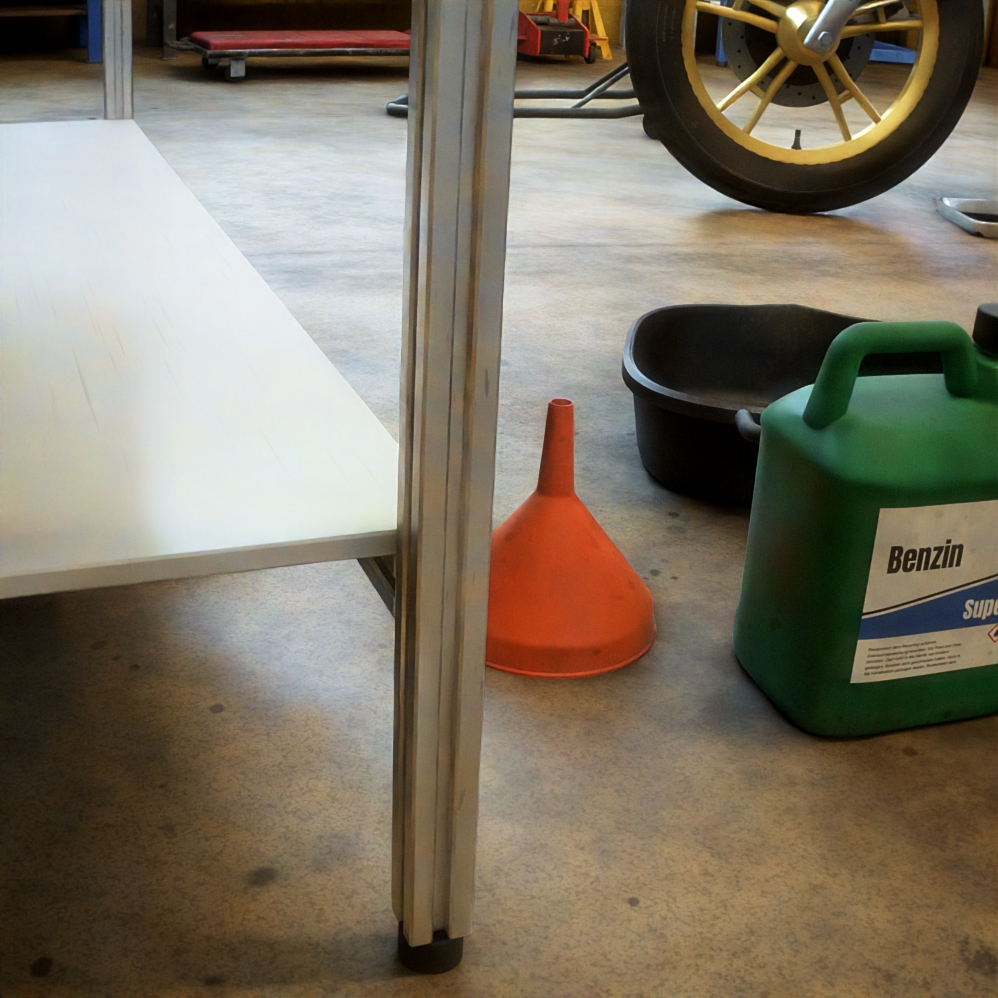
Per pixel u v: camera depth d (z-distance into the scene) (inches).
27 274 38.33
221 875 29.08
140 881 28.67
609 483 50.12
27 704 34.60
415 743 24.44
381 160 107.27
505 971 26.94
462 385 22.42
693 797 32.75
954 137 142.05
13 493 24.62
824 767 34.14
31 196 48.02
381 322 66.92
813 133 135.76
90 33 161.61
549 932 28.09
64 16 179.72
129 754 32.94
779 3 94.23
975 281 82.47
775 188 95.07
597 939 27.96
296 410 29.28
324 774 32.78
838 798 32.94
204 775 32.39
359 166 104.49
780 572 35.77
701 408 46.76
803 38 90.32
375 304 69.75
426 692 24.08
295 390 30.42
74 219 44.85
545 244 83.72
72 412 28.51
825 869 30.39
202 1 185.52
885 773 33.99
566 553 37.96
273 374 31.33
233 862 29.51
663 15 90.21
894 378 36.49
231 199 91.57
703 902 29.19
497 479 49.89
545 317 69.19
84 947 26.64
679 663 38.58
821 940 28.17
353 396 30.26
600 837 31.15
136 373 30.95
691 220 92.77
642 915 28.72
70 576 22.21
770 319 58.45
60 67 158.43
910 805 32.76
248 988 26.00
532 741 34.62
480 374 22.14
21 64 160.94
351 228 85.08
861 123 145.92
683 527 46.97
